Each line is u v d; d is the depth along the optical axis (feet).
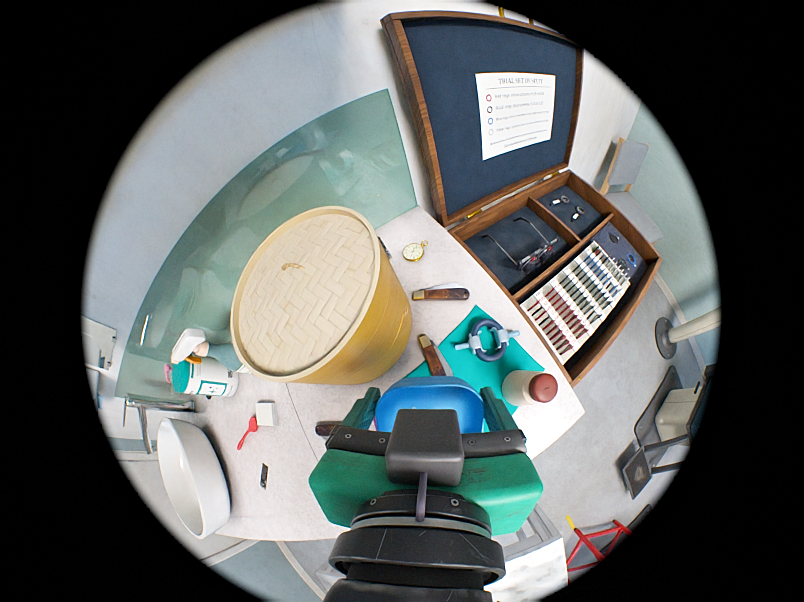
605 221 1.311
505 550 0.663
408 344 1.219
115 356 0.649
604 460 2.270
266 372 0.695
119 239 0.380
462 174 1.251
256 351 0.739
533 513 0.910
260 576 1.419
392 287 0.836
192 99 0.256
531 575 0.425
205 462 0.941
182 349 0.769
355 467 0.260
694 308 1.765
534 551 0.532
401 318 1.003
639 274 1.152
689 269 1.711
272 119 0.589
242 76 0.323
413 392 0.668
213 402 1.431
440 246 1.402
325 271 0.768
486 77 0.655
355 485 0.224
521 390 0.762
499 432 0.318
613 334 0.967
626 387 2.651
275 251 0.921
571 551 1.475
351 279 0.733
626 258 1.241
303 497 0.984
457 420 0.284
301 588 1.769
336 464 0.263
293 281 0.791
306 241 0.869
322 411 1.188
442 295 1.226
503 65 0.581
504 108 0.869
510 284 1.495
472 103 0.805
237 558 1.471
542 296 1.335
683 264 1.874
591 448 2.505
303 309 0.731
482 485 0.207
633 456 1.767
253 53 0.252
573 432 2.783
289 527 0.889
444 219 1.461
